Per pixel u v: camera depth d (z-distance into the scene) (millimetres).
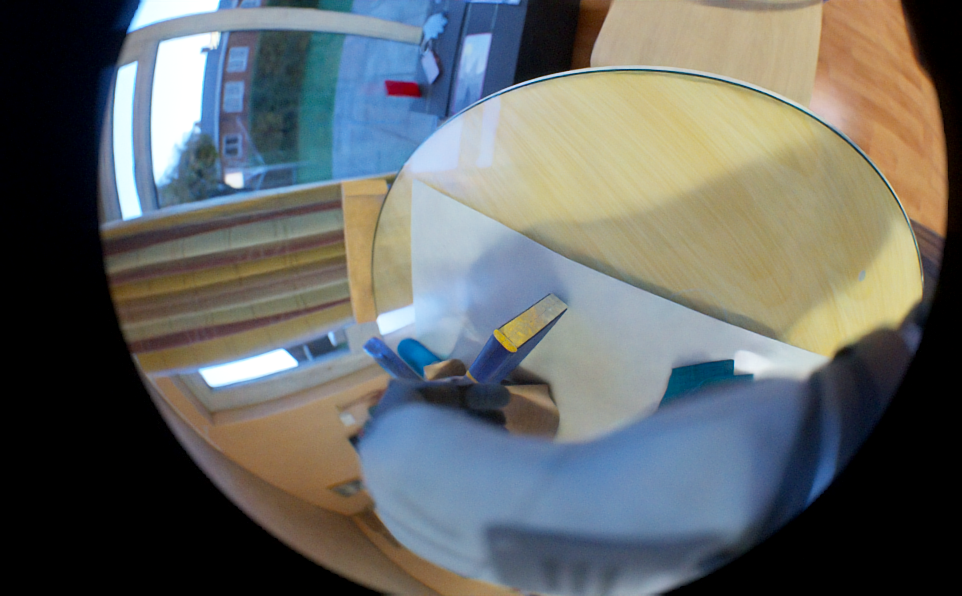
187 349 285
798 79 262
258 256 573
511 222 304
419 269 435
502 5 798
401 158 1906
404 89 1072
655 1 403
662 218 205
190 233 350
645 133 206
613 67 213
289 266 706
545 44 867
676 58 396
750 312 157
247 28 512
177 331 240
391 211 489
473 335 369
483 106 309
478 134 319
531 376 308
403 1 1784
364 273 748
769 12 270
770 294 146
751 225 158
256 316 587
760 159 149
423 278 431
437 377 365
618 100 216
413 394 76
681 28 383
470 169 334
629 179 219
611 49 466
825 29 362
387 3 1976
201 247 388
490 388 103
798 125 124
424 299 443
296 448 776
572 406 273
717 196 175
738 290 165
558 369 279
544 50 874
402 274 500
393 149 1977
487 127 309
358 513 1223
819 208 117
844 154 96
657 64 419
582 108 237
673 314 196
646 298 211
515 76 811
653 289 214
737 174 163
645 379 213
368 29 950
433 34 1029
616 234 232
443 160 366
